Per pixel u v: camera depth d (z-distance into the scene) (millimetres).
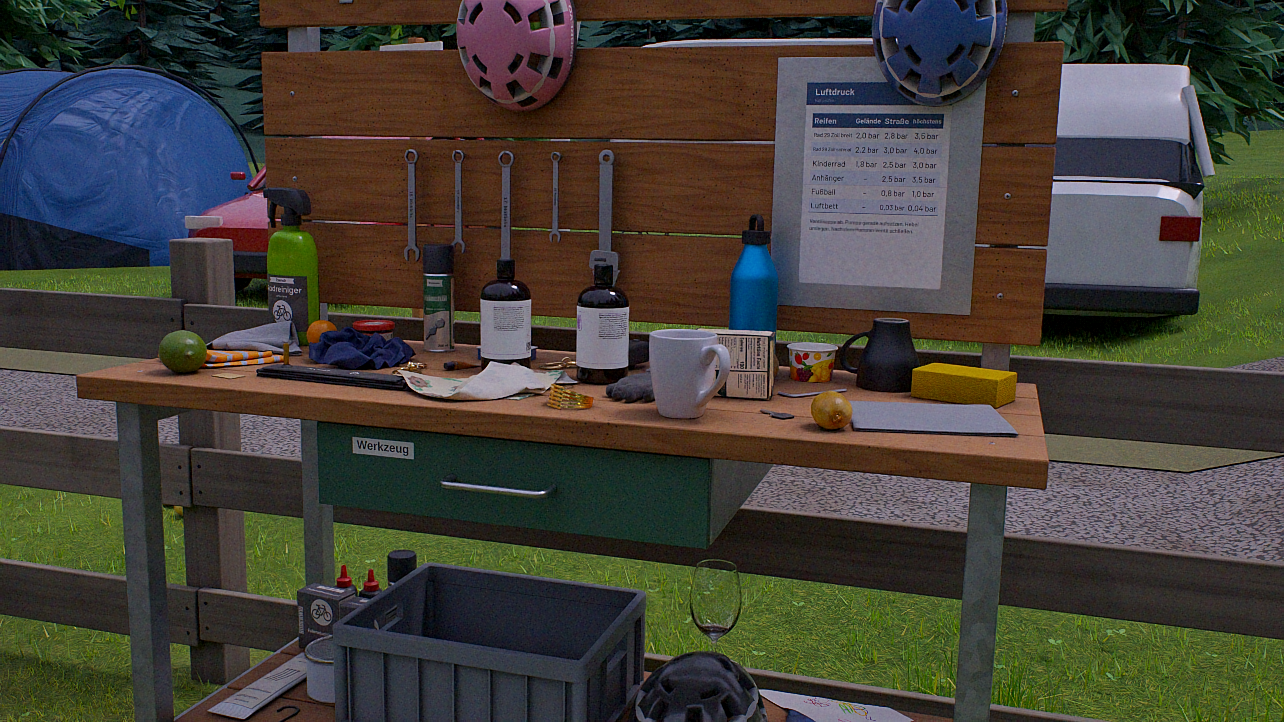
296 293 1881
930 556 1908
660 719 1611
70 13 19101
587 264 1838
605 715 1676
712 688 1612
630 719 1660
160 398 1568
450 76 1857
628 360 1707
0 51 17418
